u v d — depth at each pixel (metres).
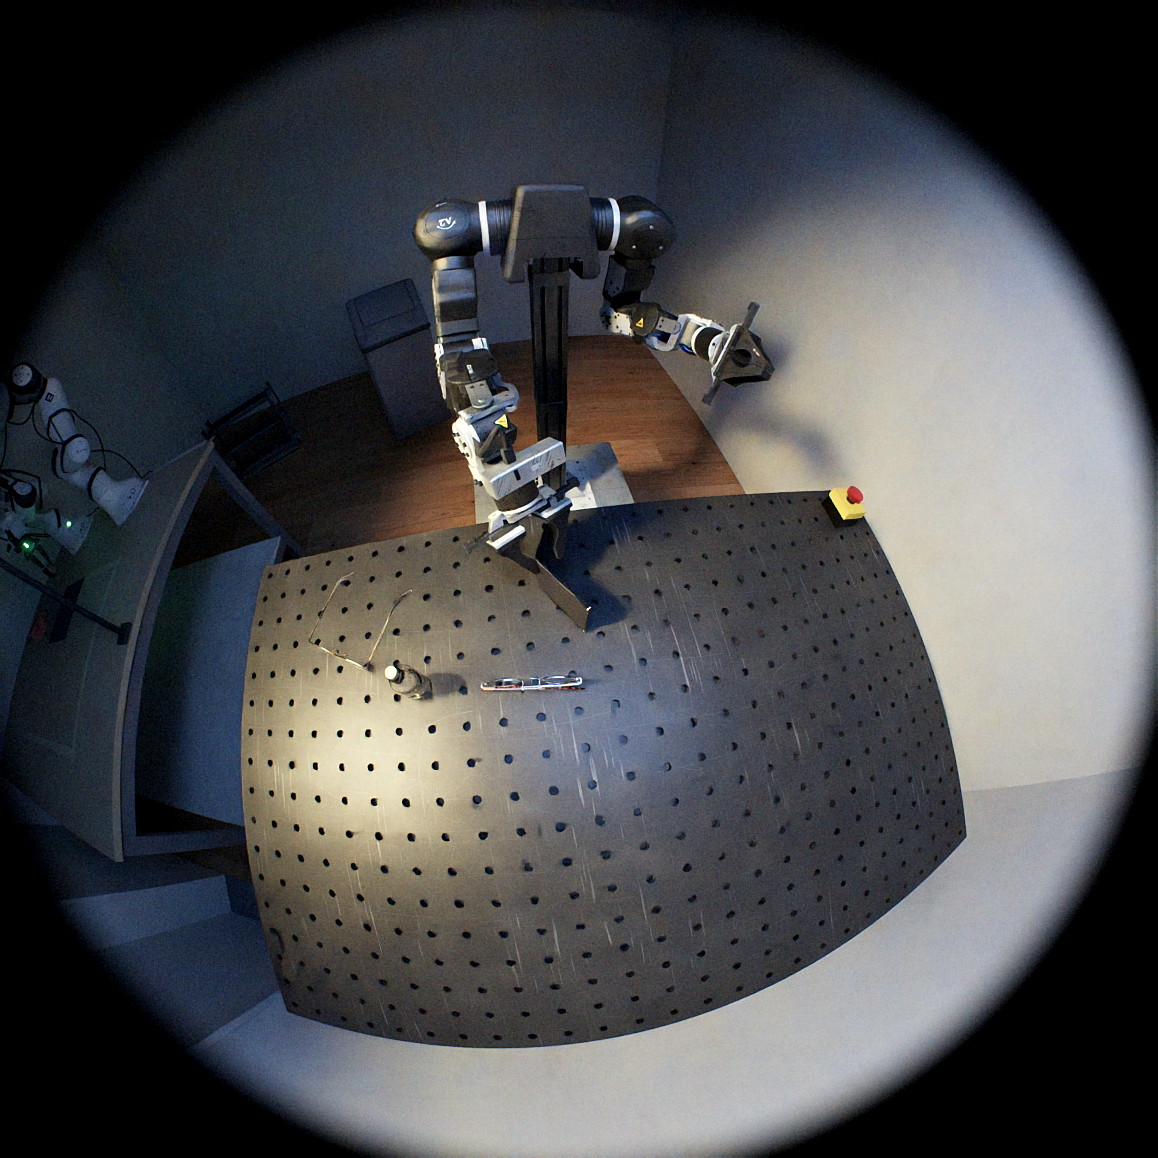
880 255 0.470
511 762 0.434
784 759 0.415
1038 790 0.231
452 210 0.300
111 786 0.264
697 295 1.498
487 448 0.327
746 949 0.278
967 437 0.466
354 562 0.559
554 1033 0.220
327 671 0.468
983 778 0.423
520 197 0.292
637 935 0.307
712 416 1.771
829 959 0.264
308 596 0.527
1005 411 0.332
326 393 2.143
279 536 1.217
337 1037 0.179
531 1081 0.159
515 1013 0.239
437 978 0.261
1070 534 0.228
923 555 0.697
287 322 1.625
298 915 0.276
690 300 1.582
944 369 0.463
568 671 0.482
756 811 0.383
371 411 1.964
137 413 1.124
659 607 0.527
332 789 0.386
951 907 0.191
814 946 0.259
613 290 0.523
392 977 0.251
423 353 1.439
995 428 0.375
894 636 0.498
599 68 0.554
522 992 0.259
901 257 0.411
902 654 0.480
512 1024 0.227
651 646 0.499
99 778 0.260
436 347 0.436
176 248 0.680
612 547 0.575
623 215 0.339
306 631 0.497
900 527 0.773
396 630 0.511
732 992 0.241
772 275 0.938
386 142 0.796
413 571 0.551
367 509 1.568
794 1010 0.191
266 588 0.532
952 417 0.494
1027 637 0.356
